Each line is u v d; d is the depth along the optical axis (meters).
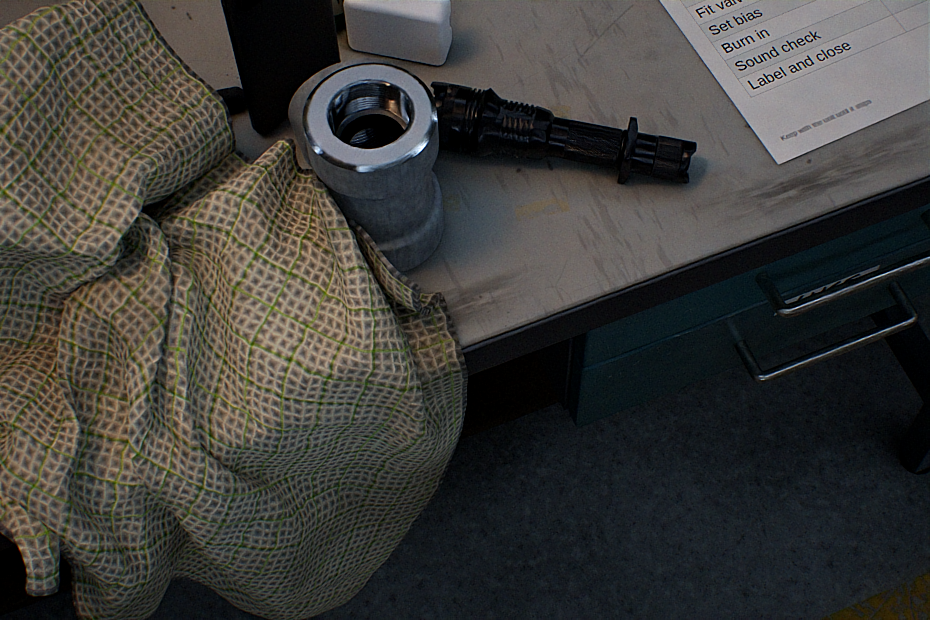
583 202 0.935
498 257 0.914
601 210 0.932
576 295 0.900
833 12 1.013
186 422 0.830
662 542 1.756
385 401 0.871
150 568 0.874
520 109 0.925
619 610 1.714
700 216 0.930
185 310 0.839
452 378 0.893
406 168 0.812
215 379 0.861
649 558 1.746
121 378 0.848
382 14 0.953
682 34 1.004
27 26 0.807
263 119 0.944
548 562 1.743
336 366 0.839
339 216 0.833
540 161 0.951
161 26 1.008
